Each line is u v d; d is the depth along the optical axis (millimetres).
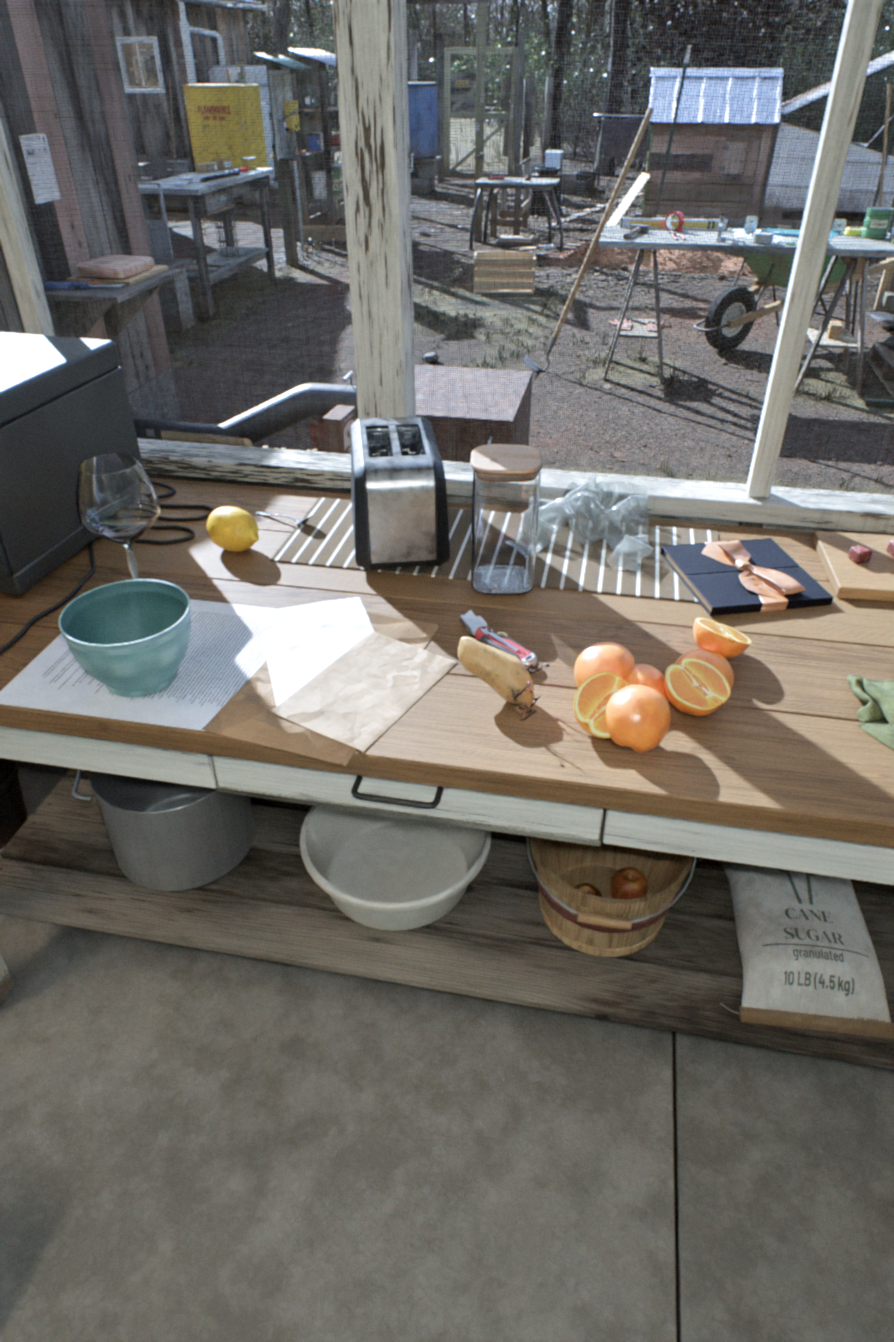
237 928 1609
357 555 1378
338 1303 1308
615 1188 1442
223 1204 1422
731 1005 1478
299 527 1539
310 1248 1369
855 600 1338
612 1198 1430
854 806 967
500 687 1096
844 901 1565
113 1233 1386
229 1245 1373
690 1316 1295
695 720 1093
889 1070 1612
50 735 1218
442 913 1609
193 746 1088
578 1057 1632
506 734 1070
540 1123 1531
